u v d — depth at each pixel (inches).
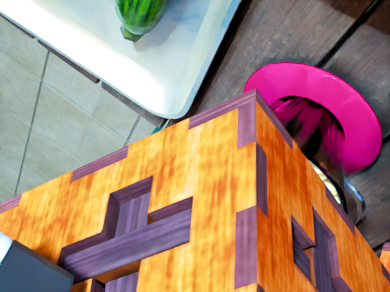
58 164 104.72
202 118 4.27
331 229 4.42
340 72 19.35
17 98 95.92
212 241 3.48
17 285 3.37
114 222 4.23
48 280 3.52
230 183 3.70
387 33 17.54
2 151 112.10
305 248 4.13
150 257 3.67
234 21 20.04
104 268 3.90
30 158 108.47
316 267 4.03
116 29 23.10
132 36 21.44
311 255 4.07
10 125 103.45
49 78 87.44
